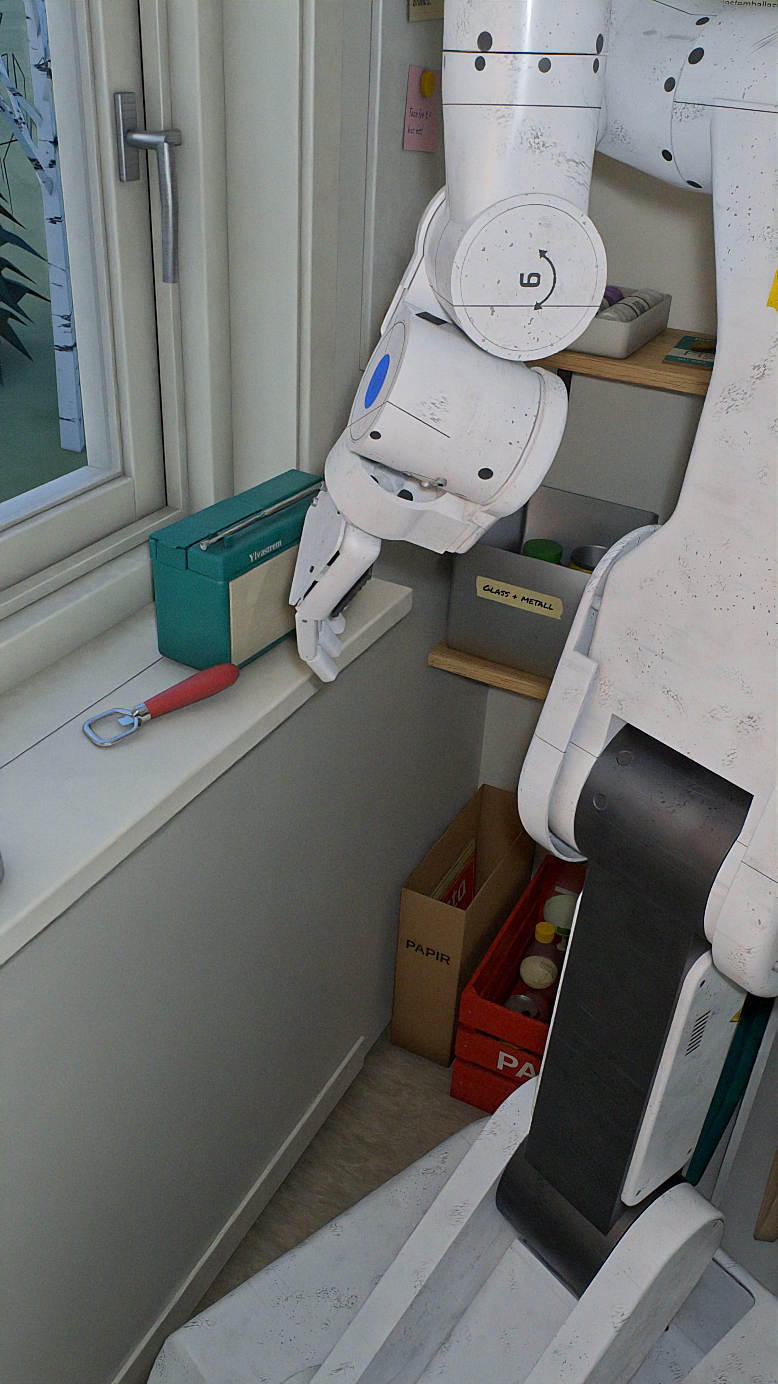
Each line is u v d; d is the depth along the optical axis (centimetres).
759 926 70.3
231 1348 113.1
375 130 109.5
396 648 153.9
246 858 131.6
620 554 79.9
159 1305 145.7
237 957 137.0
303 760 137.8
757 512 67.5
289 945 150.1
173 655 102.5
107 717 94.6
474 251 53.5
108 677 101.0
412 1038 192.2
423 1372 110.8
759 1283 122.0
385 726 158.4
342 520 66.8
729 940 72.3
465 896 205.6
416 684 164.5
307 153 100.8
